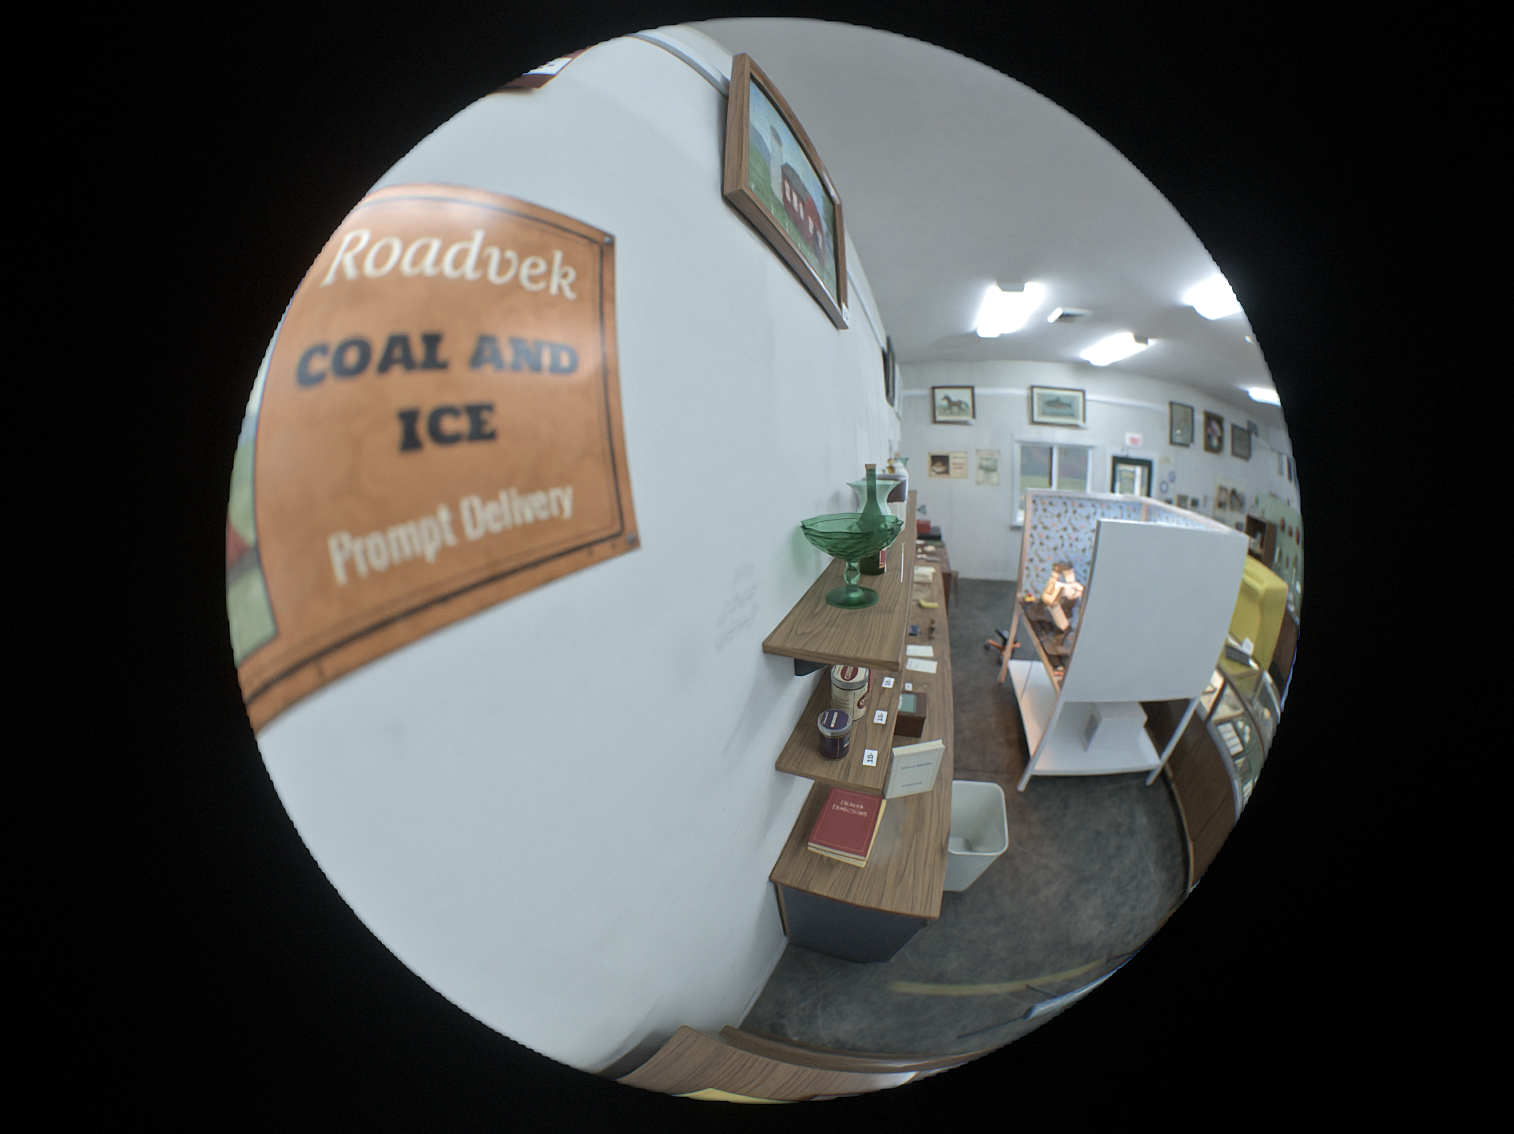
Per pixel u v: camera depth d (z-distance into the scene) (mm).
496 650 195
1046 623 1855
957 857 942
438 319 125
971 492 4520
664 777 361
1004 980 473
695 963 384
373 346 91
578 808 245
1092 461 3574
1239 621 898
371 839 73
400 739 121
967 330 2836
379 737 108
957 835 1318
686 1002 334
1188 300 672
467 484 171
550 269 188
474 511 177
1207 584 743
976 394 4064
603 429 272
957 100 319
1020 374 3675
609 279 244
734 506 492
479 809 161
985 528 4567
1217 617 715
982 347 3310
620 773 299
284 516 58
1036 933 636
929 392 4342
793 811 848
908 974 696
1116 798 1099
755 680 581
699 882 418
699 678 429
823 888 652
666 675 370
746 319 488
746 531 529
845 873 687
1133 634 1011
